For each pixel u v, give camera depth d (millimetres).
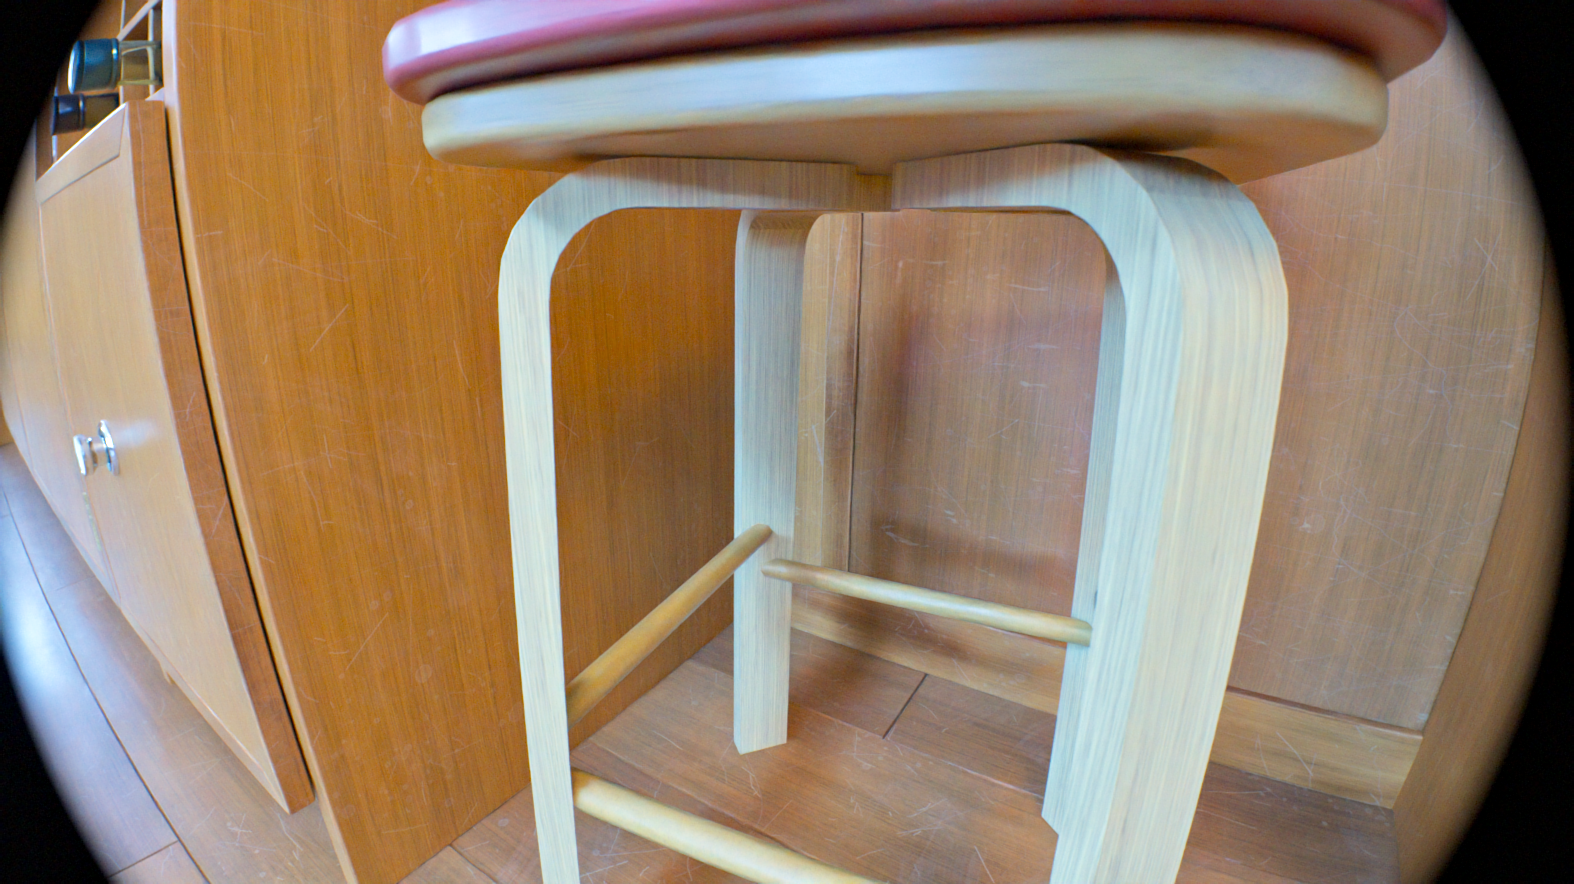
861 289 604
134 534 422
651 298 548
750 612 506
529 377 235
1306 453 452
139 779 475
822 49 146
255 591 340
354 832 390
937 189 226
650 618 367
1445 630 422
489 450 441
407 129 359
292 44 299
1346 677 467
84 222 337
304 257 326
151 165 268
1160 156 174
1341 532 450
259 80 291
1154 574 161
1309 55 116
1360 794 464
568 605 523
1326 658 472
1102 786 180
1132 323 159
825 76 146
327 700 368
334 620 367
